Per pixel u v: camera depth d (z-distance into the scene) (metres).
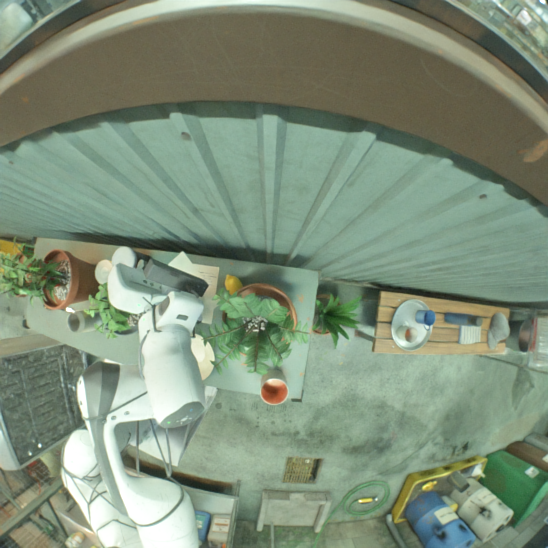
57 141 0.183
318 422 1.390
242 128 0.185
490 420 1.359
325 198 0.291
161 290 0.379
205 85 0.109
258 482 1.342
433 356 1.427
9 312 1.438
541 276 0.376
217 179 0.285
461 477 1.092
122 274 0.318
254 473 1.350
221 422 1.389
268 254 0.803
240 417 1.393
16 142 0.147
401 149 0.173
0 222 0.639
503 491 0.836
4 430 0.524
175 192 0.335
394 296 1.018
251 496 1.327
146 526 0.178
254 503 1.320
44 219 0.562
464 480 1.044
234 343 0.398
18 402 0.693
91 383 0.225
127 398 0.250
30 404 0.775
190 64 0.092
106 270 0.535
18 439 0.595
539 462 0.760
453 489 1.181
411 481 1.243
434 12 0.054
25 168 0.215
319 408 1.400
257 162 0.244
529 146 0.078
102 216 0.527
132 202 0.416
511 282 0.545
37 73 0.065
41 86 0.077
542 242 0.218
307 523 1.268
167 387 0.244
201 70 0.097
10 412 0.613
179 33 0.070
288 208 0.376
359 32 0.063
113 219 0.567
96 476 0.336
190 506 0.243
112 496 0.178
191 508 0.242
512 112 0.065
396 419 1.386
